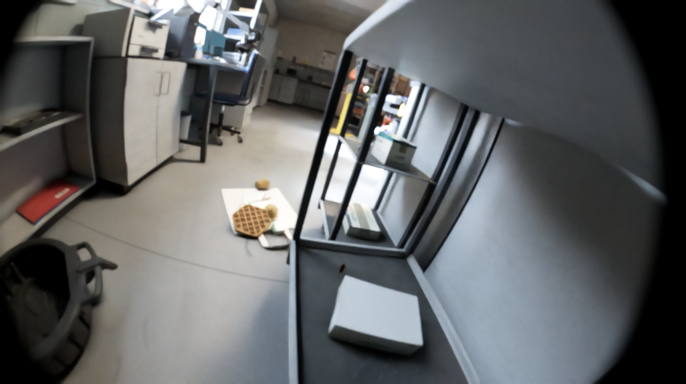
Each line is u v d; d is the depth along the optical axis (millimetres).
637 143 70
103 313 374
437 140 825
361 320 433
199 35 1573
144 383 283
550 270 296
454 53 236
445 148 703
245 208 1023
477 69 249
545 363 210
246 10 2204
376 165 698
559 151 319
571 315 206
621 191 155
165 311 499
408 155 753
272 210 1076
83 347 249
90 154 685
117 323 379
